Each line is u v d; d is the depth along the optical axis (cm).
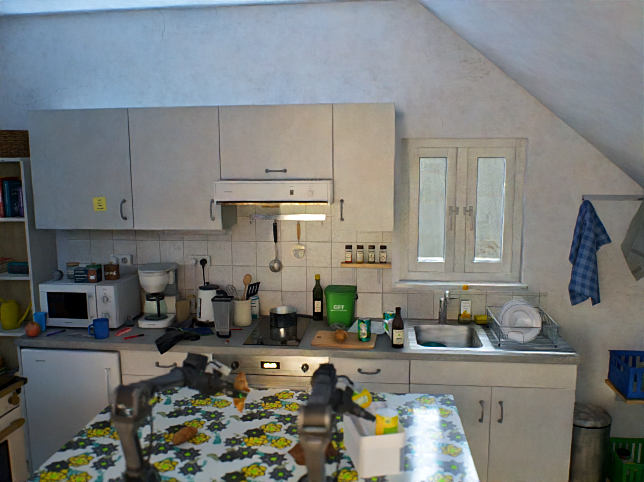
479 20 261.0
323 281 334.1
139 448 156.5
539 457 276.6
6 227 351.0
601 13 173.6
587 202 305.9
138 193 305.0
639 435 327.8
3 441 234.4
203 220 303.3
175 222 305.1
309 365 282.7
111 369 292.7
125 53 327.6
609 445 319.6
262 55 319.2
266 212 331.7
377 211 292.3
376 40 311.2
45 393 299.2
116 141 302.1
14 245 352.2
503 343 287.4
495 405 275.1
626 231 311.6
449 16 288.4
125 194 305.9
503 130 310.9
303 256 333.1
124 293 320.3
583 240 303.7
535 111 307.6
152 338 297.7
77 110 301.9
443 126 314.2
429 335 318.4
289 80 319.7
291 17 314.4
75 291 310.5
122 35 326.2
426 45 308.7
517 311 282.5
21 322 343.8
